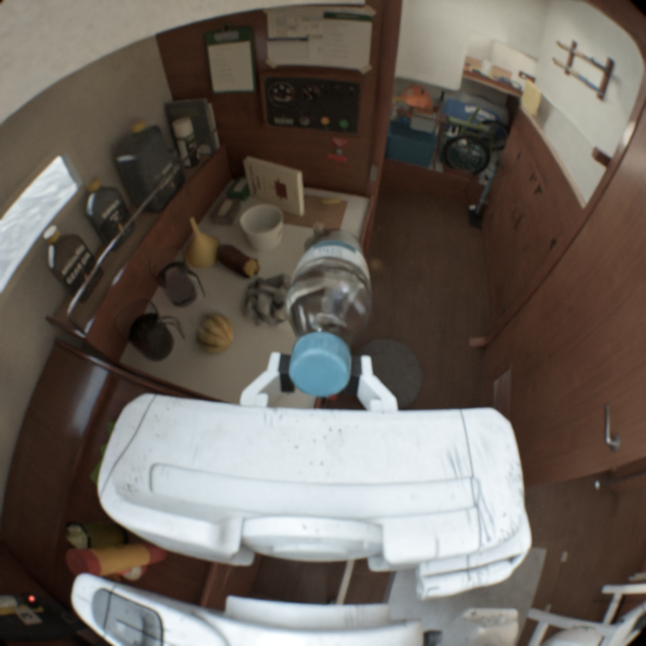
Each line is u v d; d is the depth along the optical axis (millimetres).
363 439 135
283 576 1149
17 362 572
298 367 161
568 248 971
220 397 740
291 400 739
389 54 643
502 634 287
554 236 1149
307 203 1083
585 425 660
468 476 118
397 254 2108
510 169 1735
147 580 428
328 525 93
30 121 415
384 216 2303
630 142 492
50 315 683
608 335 645
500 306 1717
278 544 104
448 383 1647
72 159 608
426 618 404
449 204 2415
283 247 979
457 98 2716
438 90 3128
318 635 54
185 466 121
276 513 110
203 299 882
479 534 96
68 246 600
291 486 120
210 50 708
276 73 751
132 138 696
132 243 816
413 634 61
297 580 1139
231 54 720
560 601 854
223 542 93
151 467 119
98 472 542
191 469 121
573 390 775
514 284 1561
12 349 552
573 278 886
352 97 778
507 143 1780
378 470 123
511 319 1450
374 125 868
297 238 999
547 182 1215
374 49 649
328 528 92
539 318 1115
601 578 838
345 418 144
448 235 2220
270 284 856
